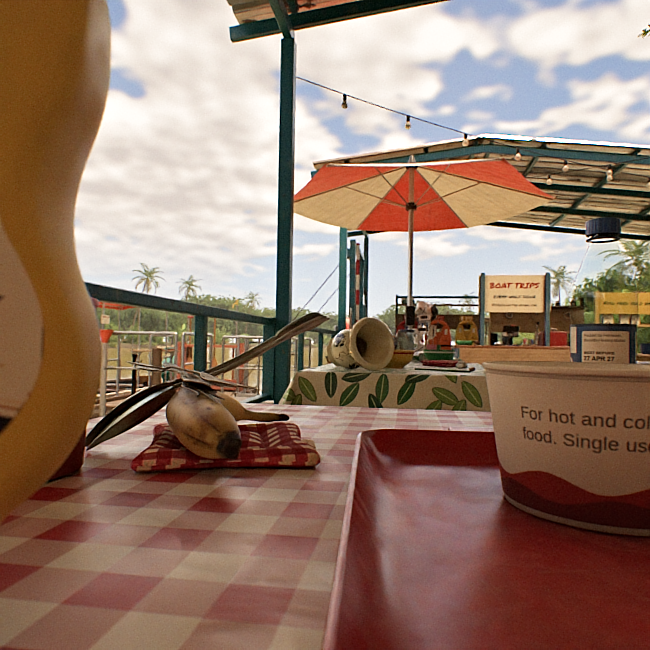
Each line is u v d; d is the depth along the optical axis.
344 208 4.782
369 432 0.384
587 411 0.232
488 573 0.192
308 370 1.714
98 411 6.201
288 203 3.032
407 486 0.308
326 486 0.323
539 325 8.240
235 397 7.873
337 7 3.059
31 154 0.120
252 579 0.194
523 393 0.253
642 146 5.195
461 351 5.599
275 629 0.160
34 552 0.216
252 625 0.162
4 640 0.152
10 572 0.197
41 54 0.120
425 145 5.525
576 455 0.237
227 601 0.177
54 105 0.123
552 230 8.395
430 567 0.196
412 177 4.290
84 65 0.129
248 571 0.201
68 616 0.166
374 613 0.150
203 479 0.336
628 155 5.280
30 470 0.119
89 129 0.142
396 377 1.602
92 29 0.131
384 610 0.155
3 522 0.251
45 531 0.240
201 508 0.277
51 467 0.128
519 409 0.256
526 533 0.233
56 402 0.121
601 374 0.226
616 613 0.164
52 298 0.121
